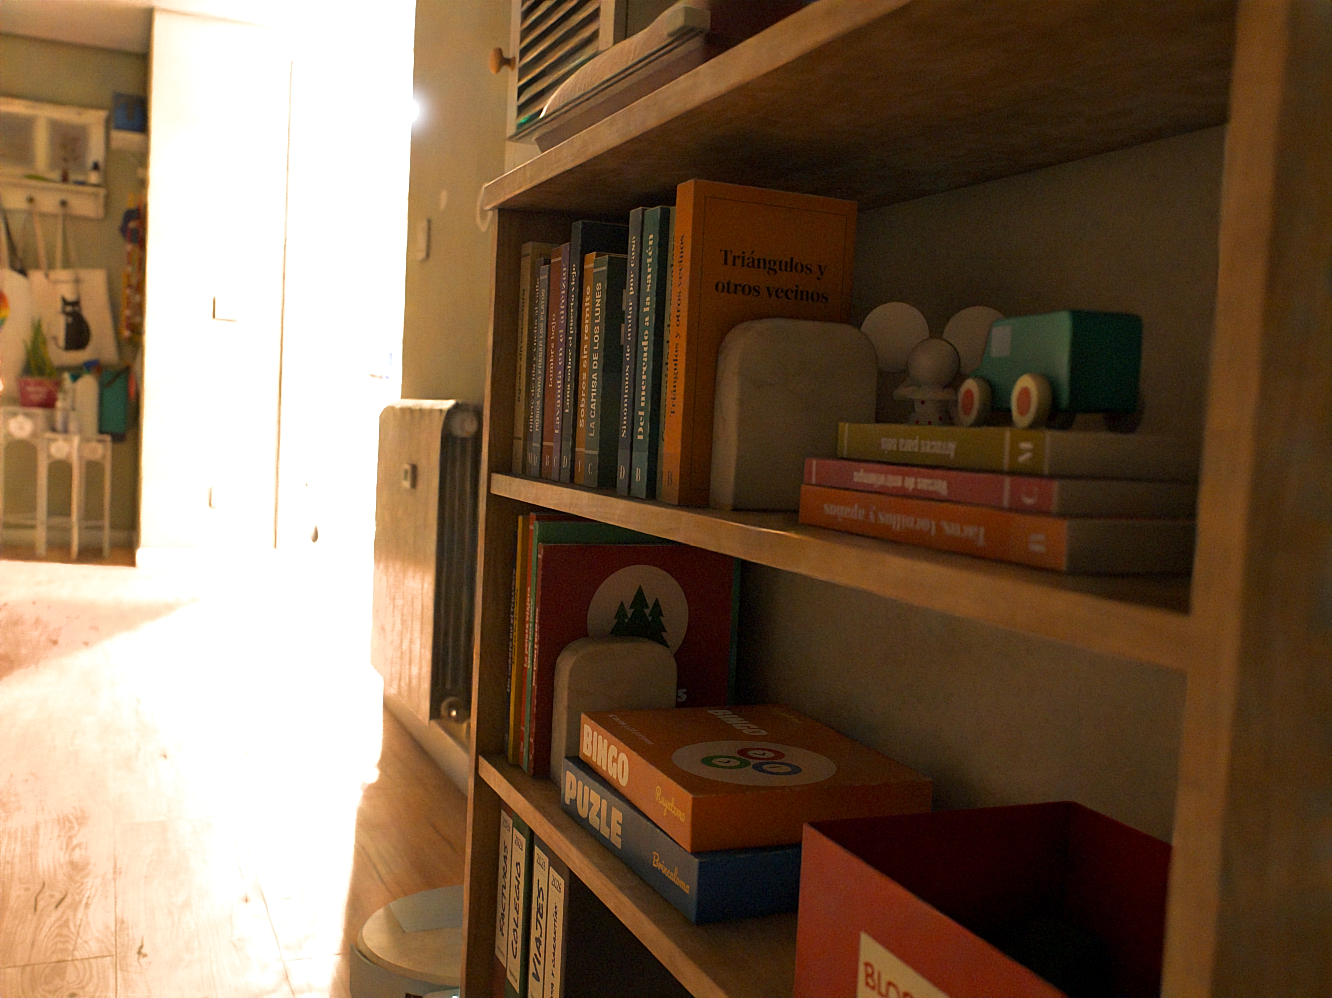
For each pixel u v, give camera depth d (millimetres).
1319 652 418
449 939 1476
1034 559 556
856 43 630
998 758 926
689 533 791
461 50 2497
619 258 1007
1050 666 877
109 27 5286
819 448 853
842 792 877
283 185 5224
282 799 2222
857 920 651
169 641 3604
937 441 656
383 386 9604
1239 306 404
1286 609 410
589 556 1157
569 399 1072
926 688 1008
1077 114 744
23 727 2609
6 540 5583
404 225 9822
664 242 894
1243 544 401
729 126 818
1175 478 599
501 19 2241
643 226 919
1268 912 417
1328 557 416
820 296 888
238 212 5161
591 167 975
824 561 641
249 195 5173
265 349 5245
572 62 1478
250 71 5138
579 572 1155
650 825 896
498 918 1227
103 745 2506
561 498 1015
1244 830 410
